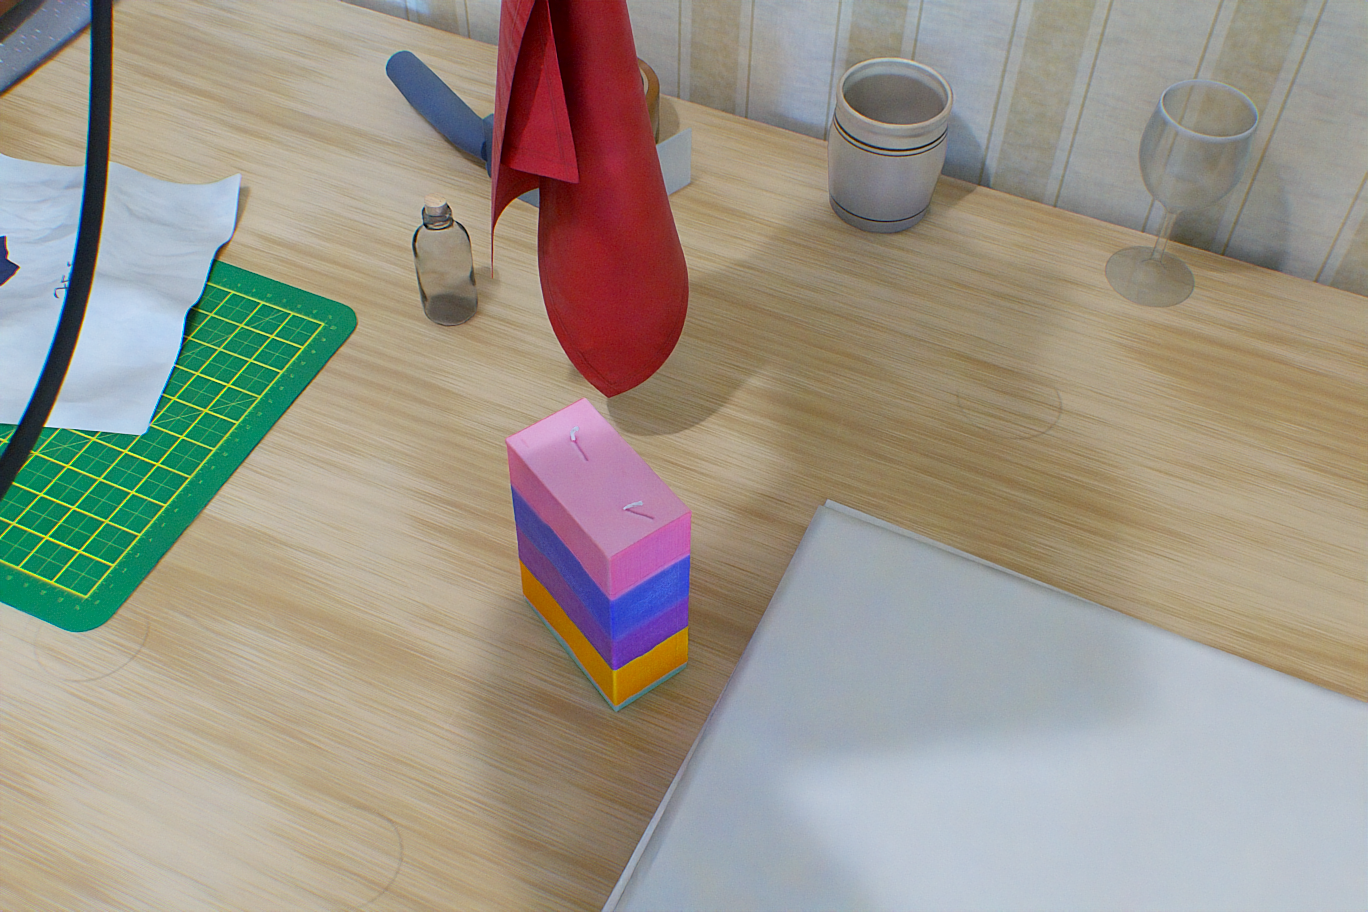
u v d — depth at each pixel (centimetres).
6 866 75.4
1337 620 87.2
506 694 82.7
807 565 85.3
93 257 30.5
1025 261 107.3
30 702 81.7
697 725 81.6
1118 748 77.9
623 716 81.9
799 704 79.2
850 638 82.0
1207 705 79.7
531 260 106.2
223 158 113.0
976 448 95.4
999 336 102.2
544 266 85.4
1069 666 81.1
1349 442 96.4
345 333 100.5
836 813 75.1
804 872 73.0
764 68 116.2
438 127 111.6
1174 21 99.1
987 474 94.0
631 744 80.8
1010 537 90.7
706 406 97.3
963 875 73.0
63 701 81.8
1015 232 109.4
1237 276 106.7
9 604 85.7
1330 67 96.8
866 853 73.7
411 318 102.1
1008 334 102.3
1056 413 97.5
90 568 87.3
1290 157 102.7
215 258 105.6
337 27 124.7
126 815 77.4
